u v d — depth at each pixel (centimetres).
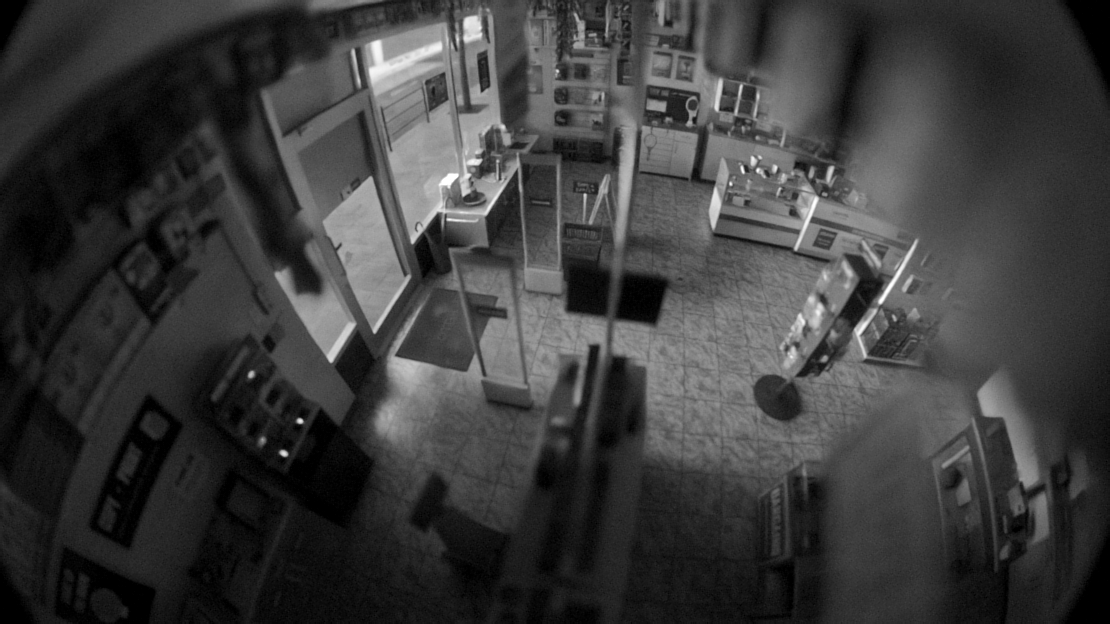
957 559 126.9
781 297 383.9
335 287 270.8
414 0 253.8
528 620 100.3
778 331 350.0
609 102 542.1
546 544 115.0
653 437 281.6
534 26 454.9
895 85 15.3
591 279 164.0
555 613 89.9
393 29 244.7
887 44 17.2
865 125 23.7
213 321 153.0
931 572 15.9
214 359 155.0
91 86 21.8
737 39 47.1
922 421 26.0
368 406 303.7
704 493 246.4
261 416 165.4
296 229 71.0
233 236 159.6
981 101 8.4
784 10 31.6
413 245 377.9
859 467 35.5
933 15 11.6
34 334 41.4
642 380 183.8
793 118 30.0
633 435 163.7
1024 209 5.3
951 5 8.8
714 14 66.9
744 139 490.7
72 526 43.1
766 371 317.6
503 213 464.1
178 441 126.6
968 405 8.4
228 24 58.6
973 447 154.6
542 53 503.1
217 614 108.6
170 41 36.5
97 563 49.6
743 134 505.0
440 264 409.3
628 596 199.6
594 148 589.9
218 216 144.6
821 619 160.3
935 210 14.4
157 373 115.9
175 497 117.9
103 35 11.2
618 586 118.2
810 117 26.1
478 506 247.3
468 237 432.7
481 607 196.4
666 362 330.6
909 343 279.8
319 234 239.4
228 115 46.1
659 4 258.9
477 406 305.2
